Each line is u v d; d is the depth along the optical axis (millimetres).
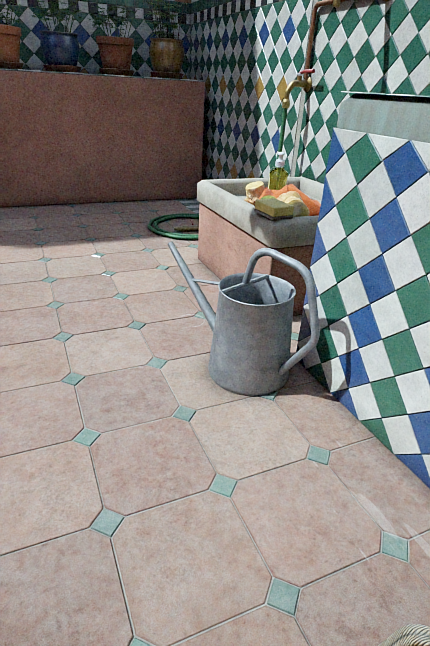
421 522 695
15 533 644
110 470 756
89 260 1623
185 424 868
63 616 548
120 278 1490
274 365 936
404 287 734
